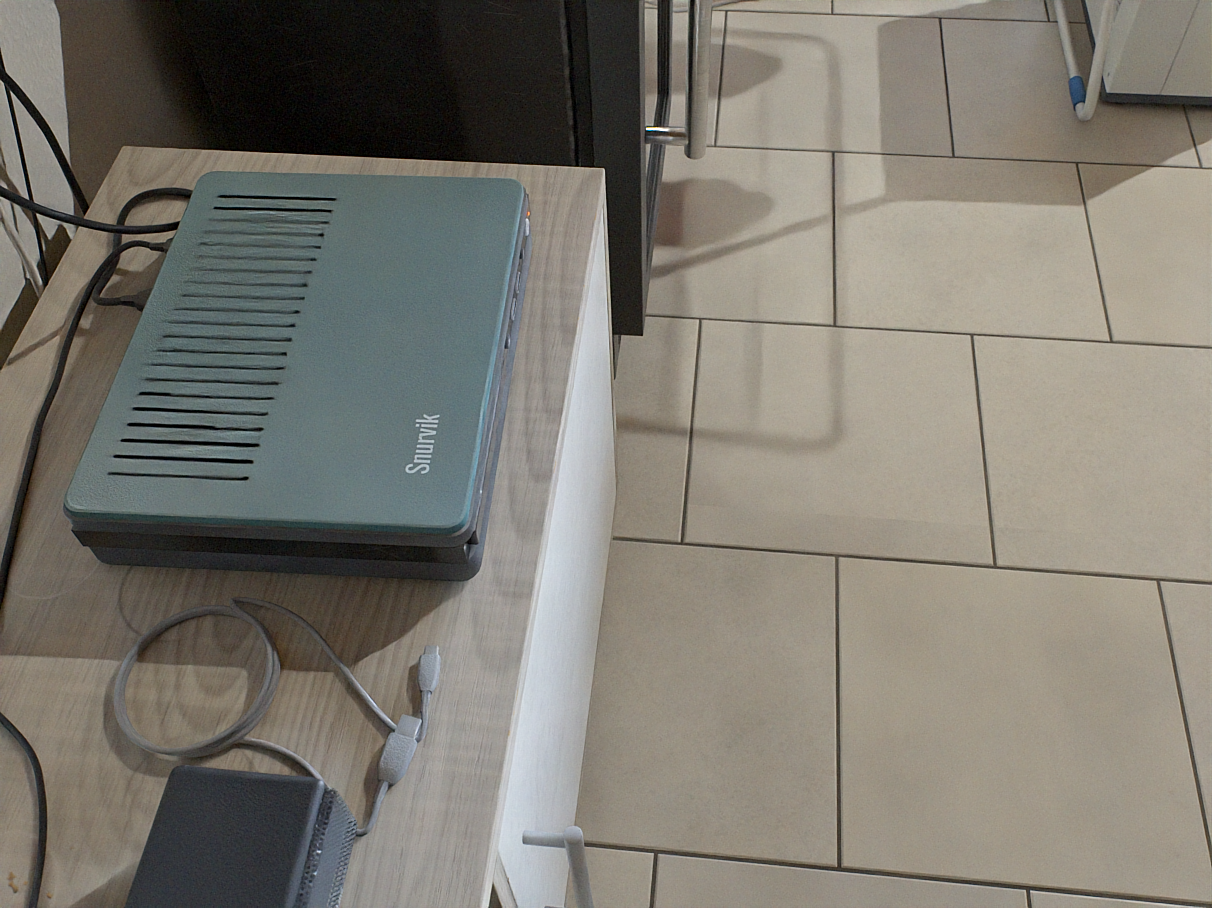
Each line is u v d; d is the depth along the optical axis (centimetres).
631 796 112.6
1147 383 140.7
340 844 57.3
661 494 133.4
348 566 68.4
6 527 73.0
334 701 65.3
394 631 67.8
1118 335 145.4
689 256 156.0
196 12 103.8
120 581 70.4
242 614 67.6
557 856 92.0
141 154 94.2
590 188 90.1
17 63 89.8
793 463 135.3
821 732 115.8
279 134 114.1
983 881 106.9
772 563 127.5
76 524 66.8
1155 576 125.1
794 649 121.3
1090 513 130.0
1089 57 178.9
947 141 168.3
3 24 87.7
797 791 112.3
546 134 110.6
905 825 110.1
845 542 128.8
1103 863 107.4
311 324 74.0
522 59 104.1
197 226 79.8
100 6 100.8
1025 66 178.1
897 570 126.5
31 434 77.4
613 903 106.7
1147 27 159.9
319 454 67.9
